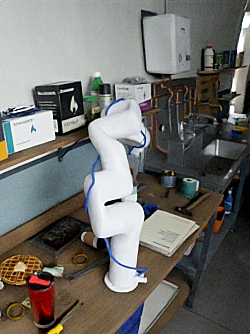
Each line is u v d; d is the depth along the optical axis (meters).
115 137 0.903
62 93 1.043
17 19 1.001
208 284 1.971
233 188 2.700
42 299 0.837
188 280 2.068
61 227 1.328
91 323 0.892
